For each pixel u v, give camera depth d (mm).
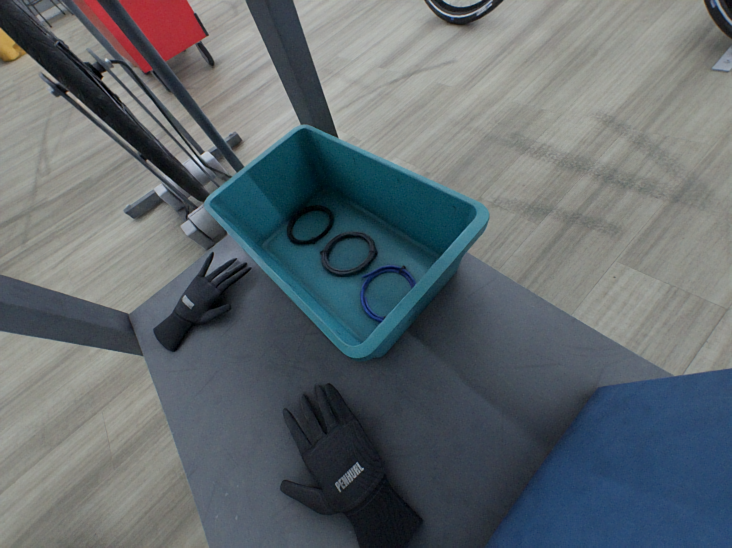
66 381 828
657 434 194
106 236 1154
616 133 812
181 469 630
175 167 586
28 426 781
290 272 502
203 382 439
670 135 767
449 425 335
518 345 361
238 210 483
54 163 1612
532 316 374
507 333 371
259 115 1375
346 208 550
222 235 994
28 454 739
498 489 297
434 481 312
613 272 624
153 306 546
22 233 1302
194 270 569
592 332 349
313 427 349
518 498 288
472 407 338
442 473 314
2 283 397
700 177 689
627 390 264
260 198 501
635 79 898
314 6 1951
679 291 579
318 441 336
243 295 507
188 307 487
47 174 1559
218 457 378
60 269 1107
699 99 803
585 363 335
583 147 815
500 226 749
